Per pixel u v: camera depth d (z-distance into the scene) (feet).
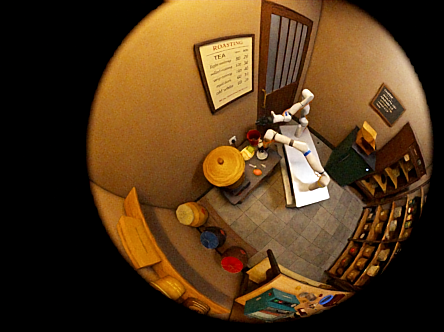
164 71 0.990
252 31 1.478
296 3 0.955
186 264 1.385
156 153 1.753
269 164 4.275
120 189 0.920
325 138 6.650
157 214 2.166
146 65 0.636
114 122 0.554
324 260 3.132
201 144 2.880
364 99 3.163
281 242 4.018
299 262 3.304
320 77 4.312
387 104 2.150
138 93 0.804
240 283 1.907
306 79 4.991
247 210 4.842
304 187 3.836
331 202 4.980
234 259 2.371
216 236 3.024
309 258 3.375
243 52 1.789
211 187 5.093
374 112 3.029
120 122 0.688
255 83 2.894
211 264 2.206
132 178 1.285
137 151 1.266
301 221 4.558
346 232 3.877
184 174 2.965
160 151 1.832
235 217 4.627
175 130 1.928
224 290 1.150
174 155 2.264
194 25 0.709
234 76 2.152
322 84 4.509
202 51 1.208
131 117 0.883
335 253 3.249
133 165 1.251
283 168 5.484
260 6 0.906
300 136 5.007
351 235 3.681
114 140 0.650
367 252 1.574
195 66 1.382
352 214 4.425
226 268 2.113
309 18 1.671
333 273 2.173
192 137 2.463
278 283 1.309
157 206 2.431
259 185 5.504
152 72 0.815
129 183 1.209
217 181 2.459
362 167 3.483
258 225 4.480
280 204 5.035
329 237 3.914
